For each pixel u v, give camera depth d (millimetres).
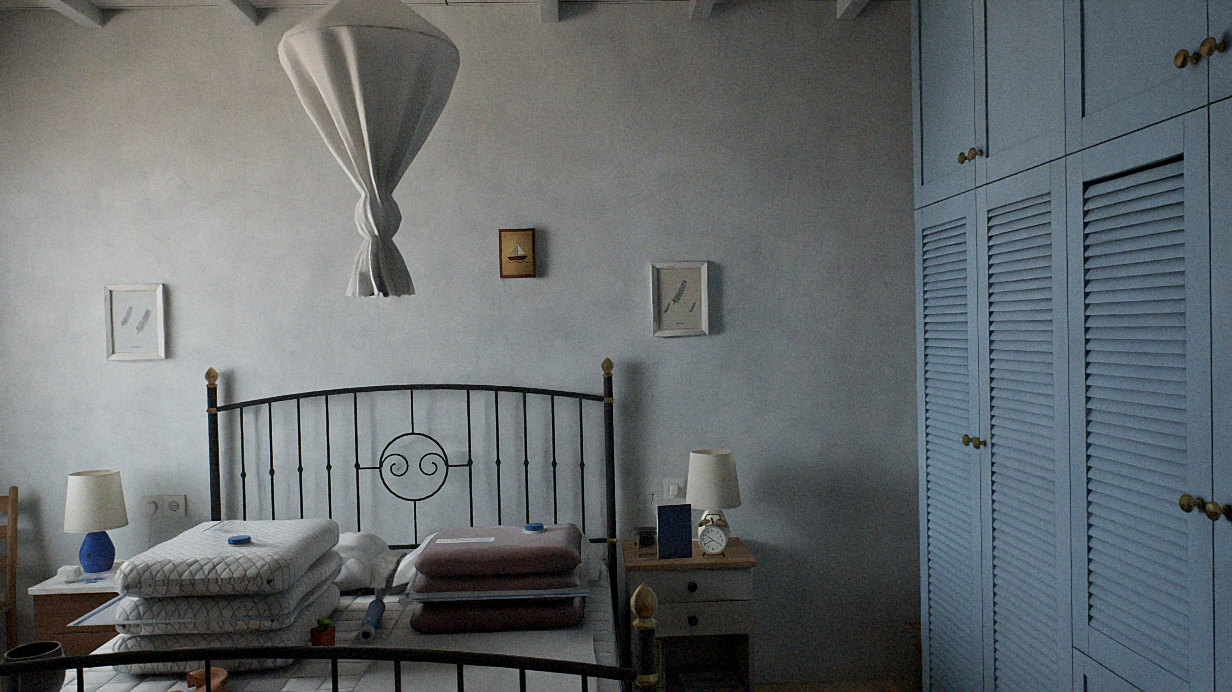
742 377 3755
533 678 2334
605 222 3721
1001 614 2600
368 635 2708
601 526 3746
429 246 3697
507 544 2782
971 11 2691
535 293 3717
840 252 3760
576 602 2763
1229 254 1648
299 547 2599
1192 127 1738
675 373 3744
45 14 3623
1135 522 1960
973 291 2724
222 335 3674
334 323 3689
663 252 3733
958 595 2916
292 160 3670
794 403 3765
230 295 3672
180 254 3661
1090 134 2084
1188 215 1756
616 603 3707
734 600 3383
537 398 3726
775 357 3758
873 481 3784
